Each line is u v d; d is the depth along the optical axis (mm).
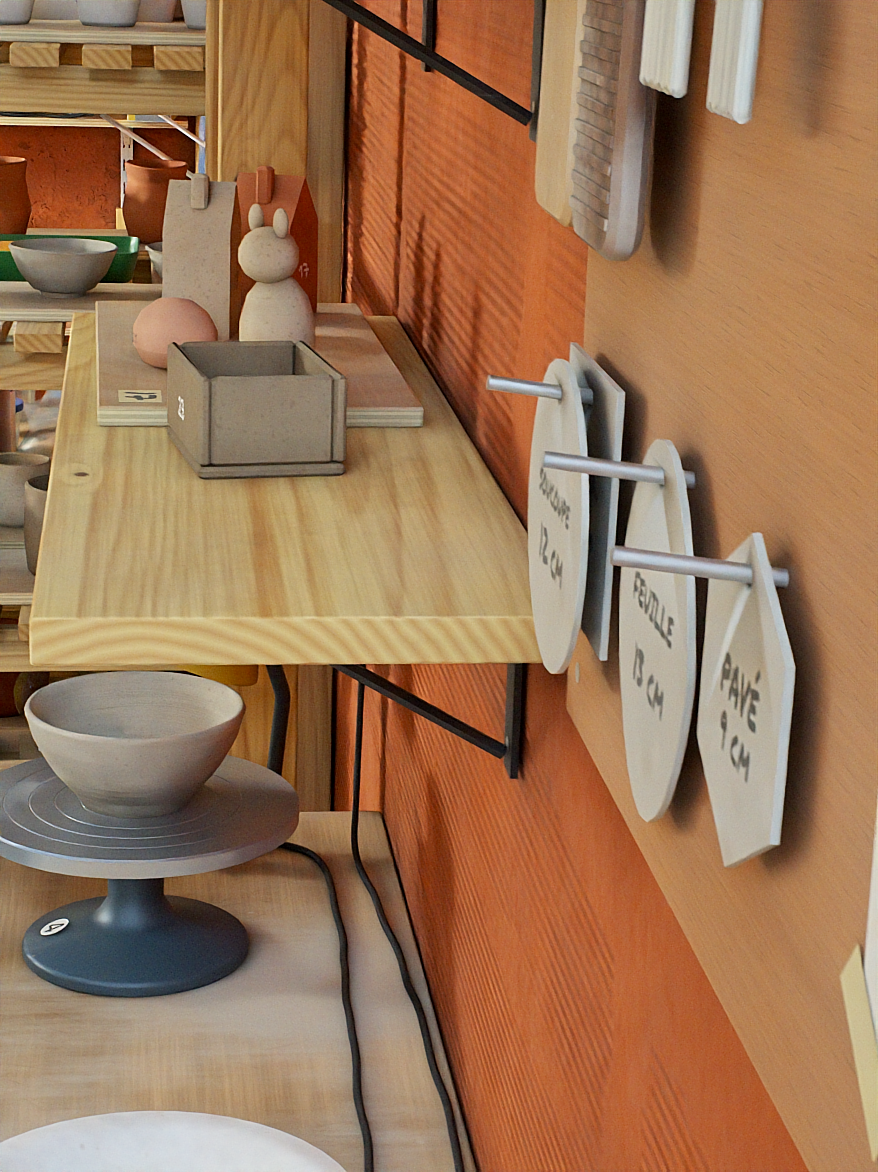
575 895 1109
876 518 608
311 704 2410
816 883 662
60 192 5400
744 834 692
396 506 1263
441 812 1588
